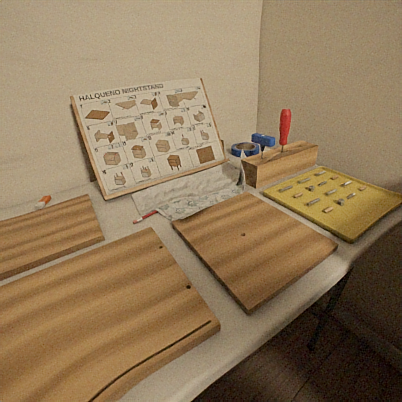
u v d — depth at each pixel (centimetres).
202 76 82.9
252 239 43.8
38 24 55.9
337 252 41.3
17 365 27.2
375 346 90.3
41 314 31.7
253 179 63.5
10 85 56.9
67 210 57.7
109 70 65.9
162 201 60.9
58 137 66.4
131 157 66.4
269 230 45.8
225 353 28.0
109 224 53.9
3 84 56.5
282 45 80.7
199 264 41.3
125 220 54.9
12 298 34.6
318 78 74.0
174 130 72.6
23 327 30.5
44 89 59.6
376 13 60.6
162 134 70.8
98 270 38.7
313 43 71.5
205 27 75.1
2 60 55.4
